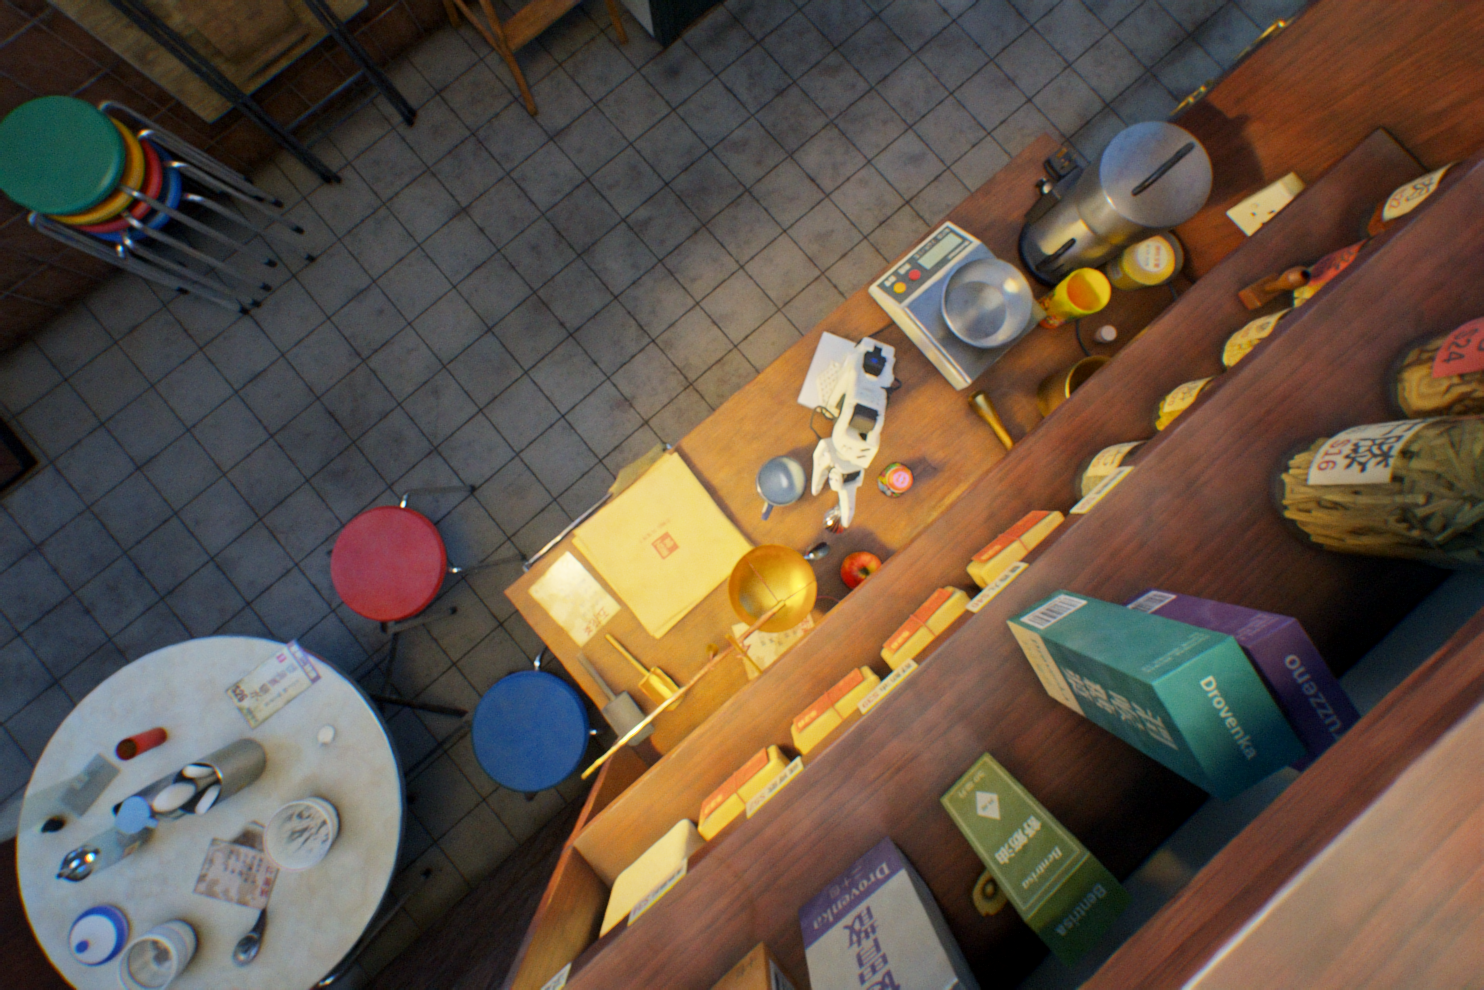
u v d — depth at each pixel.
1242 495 0.463
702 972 0.434
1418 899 0.174
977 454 1.128
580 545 1.091
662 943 0.435
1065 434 0.749
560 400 2.002
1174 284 1.156
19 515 1.965
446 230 2.048
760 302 2.031
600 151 2.073
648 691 1.072
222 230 2.046
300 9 1.686
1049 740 0.448
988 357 1.074
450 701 1.921
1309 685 0.337
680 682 1.092
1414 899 0.174
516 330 2.021
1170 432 0.472
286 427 1.991
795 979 0.434
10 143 1.452
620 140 2.077
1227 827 0.422
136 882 1.178
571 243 2.046
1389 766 0.182
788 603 0.994
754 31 2.112
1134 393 0.753
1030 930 0.437
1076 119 2.089
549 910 0.598
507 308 2.027
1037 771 0.446
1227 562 0.459
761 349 2.018
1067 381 1.022
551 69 2.098
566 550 1.111
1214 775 0.294
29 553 1.955
